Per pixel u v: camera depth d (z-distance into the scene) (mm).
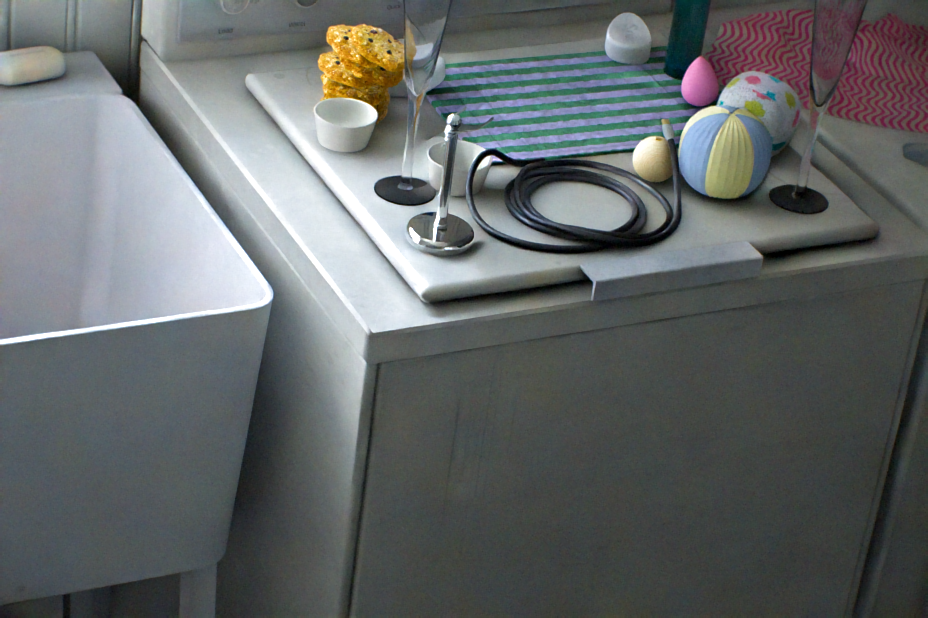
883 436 2936
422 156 2811
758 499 2899
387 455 2622
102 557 2720
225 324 2611
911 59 3227
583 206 2757
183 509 2730
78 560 2707
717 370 2765
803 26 3256
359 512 2651
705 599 2947
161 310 2924
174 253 2872
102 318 3098
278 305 2747
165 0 2953
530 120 2907
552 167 2825
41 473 2618
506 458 2697
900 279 2816
